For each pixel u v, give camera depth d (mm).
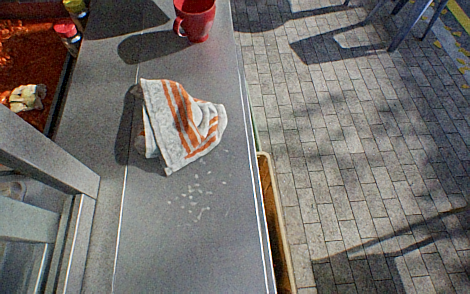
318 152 1516
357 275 1211
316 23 2072
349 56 1903
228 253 401
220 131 491
